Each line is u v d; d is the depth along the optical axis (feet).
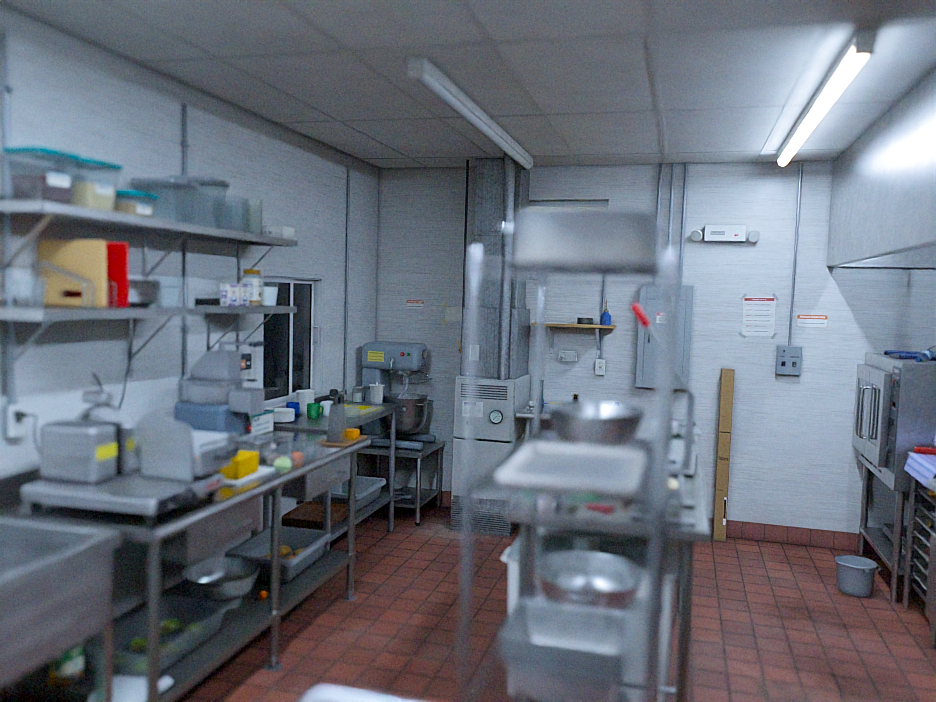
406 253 20.453
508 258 17.849
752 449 18.470
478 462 18.259
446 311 20.262
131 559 11.888
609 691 6.269
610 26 9.294
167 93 12.166
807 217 17.829
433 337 20.405
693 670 11.984
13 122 9.474
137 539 8.614
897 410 14.741
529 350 19.744
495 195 18.478
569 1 8.547
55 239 10.166
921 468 13.524
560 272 7.687
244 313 12.829
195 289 13.079
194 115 12.840
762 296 18.191
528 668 6.402
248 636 10.876
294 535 14.232
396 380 20.760
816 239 17.808
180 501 9.219
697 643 12.922
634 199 18.817
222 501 9.815
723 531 18.372
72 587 7.916
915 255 17.215
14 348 9.634
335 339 18.417
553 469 6.640
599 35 9.621
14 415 9.532
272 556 11.507
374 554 16.748
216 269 13.632
